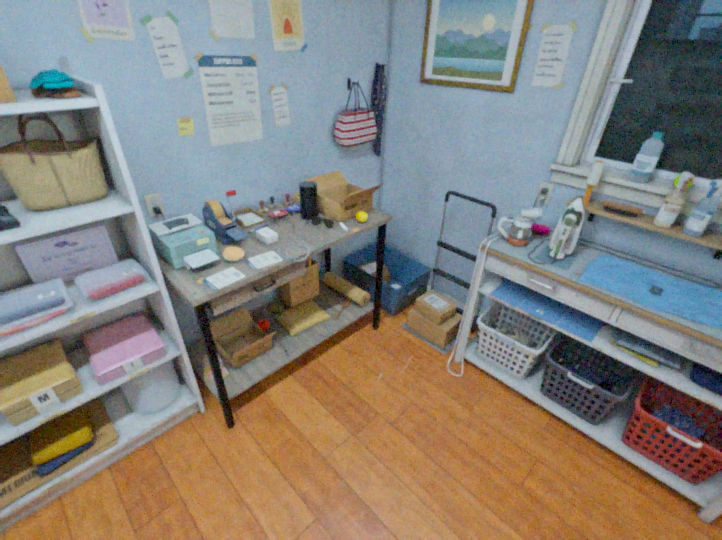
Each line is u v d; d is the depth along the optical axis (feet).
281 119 6.766
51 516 5.126
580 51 5.550
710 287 5.190
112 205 4.388
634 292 5.047
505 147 6.885
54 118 4.461
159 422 5.984
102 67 4.685
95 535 4.948
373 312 8.304
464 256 7.697
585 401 6.100
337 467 5.803
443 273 8.284
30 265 4.713
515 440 6.267
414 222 9.188
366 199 6.940
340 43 7.004
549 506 5.394
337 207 6.548
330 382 7.212
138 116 5.174
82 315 4.494
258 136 6.580
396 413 6.657
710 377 4.798
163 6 4.873
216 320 6.963
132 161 5.346
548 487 5.622
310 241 6.068
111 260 5.345
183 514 5.188
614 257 5.835
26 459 5.339
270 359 6.843
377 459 5.928
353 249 9.848
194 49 5.328
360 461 5.893
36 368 4.874
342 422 6.476
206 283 4.983
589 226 6.348
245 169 6.667
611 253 5.951
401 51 7.706
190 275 5.145
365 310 8.125
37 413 4.676
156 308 5.892
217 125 5.992
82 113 4.521
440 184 8.222
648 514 5.335
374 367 7.564
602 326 5.835
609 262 5.721
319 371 7.440
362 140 7.827
